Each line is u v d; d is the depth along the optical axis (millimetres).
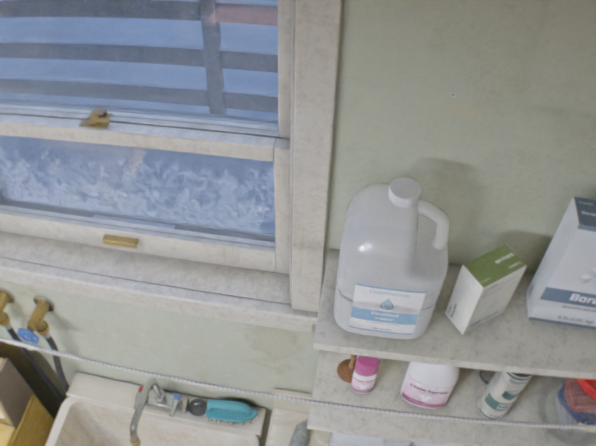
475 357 845
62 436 1447
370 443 1213
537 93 713
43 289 1273
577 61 667
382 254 741
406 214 738
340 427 1091
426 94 746
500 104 736
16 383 1374
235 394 1492
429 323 889
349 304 819
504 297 854
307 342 1239
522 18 642
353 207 798
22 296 1319
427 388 1057
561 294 834
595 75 675
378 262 746
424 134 794
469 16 654
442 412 1113
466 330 865
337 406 589
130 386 1542
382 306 804
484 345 860
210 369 1409
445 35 679
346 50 719
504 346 858
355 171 865
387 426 1092
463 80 721
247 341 1277
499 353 849
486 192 852
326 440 1411
